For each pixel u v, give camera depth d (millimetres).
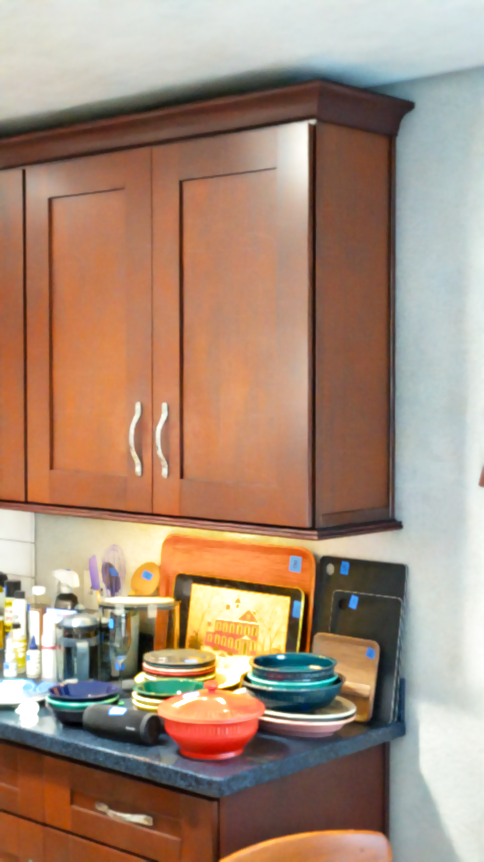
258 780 2900
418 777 3281
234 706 2950
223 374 3238
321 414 3093
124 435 3470
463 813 3198
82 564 4066
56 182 3602
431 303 3218
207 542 3702
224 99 3156
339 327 3134
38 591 3986
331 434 3122
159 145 3374
